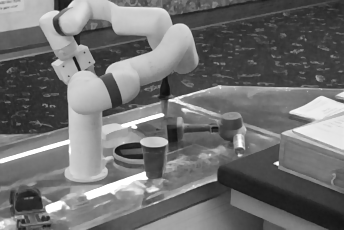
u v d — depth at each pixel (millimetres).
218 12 8539
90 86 2149
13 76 6606
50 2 7216
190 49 2272
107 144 3997
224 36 8078
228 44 7770
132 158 2417
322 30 8418
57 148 3933
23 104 5930
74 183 3599
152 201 2203
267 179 2134
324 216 1980
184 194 2253
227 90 3202
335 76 6793
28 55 7228
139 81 2180
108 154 3872
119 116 2863
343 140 2104
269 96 3206
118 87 2152
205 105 5991
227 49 7586
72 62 2498
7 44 7016
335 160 2049
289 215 2112
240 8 8767
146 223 2190
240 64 7093
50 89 6290
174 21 8121
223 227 2436
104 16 2459
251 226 2536
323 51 7585
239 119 2578
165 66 2223
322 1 9778
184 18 8209
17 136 4078
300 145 2129
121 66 2194
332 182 2045
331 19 8941
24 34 7111
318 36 8158
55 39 2441
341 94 3026
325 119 2277
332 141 2095
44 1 7169
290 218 2111
